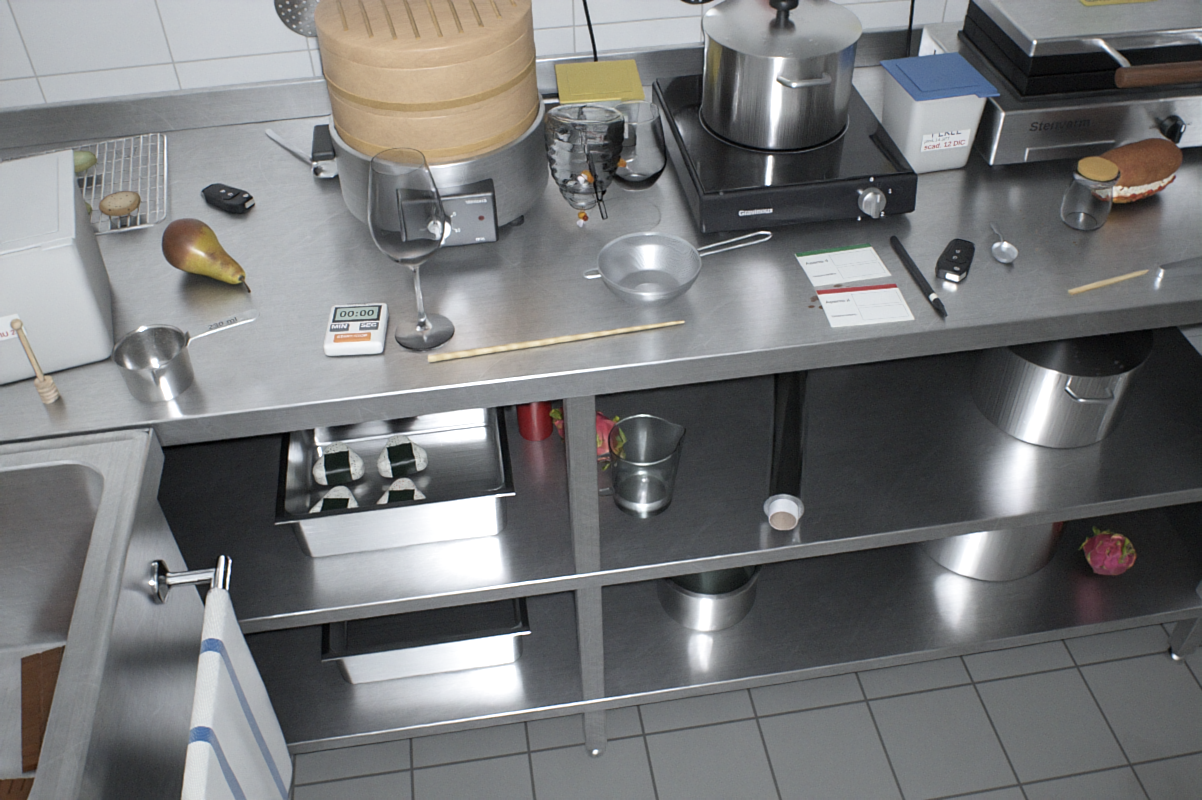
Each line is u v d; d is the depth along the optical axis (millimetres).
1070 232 1415
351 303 1332
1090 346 1612
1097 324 1309
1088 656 1990
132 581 1056
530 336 1278
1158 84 1380
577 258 1392
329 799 1815
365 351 1253
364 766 1859
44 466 1142
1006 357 1641
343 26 1261
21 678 1266
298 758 1872
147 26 1570
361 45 1242
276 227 1459
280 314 1319
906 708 1920
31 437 1173
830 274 1353
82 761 885
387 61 1243
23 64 1576
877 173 1407
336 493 1598
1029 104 1465
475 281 1360
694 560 1540
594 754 1856
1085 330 1313
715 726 1903
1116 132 1497
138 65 1605
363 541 1542
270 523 1604
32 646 1307
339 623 1816
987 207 1462
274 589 1514
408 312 1317
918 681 1960
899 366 1835
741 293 1331
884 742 1873
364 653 1696
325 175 1549
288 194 1520
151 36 1580
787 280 1349
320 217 1475
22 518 1182
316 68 1653
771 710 1924
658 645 1816
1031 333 1302
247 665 1161
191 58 1611
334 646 1746
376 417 1230
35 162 1255
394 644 1707
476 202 1340
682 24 1697
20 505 1170
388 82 1261
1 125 1612
